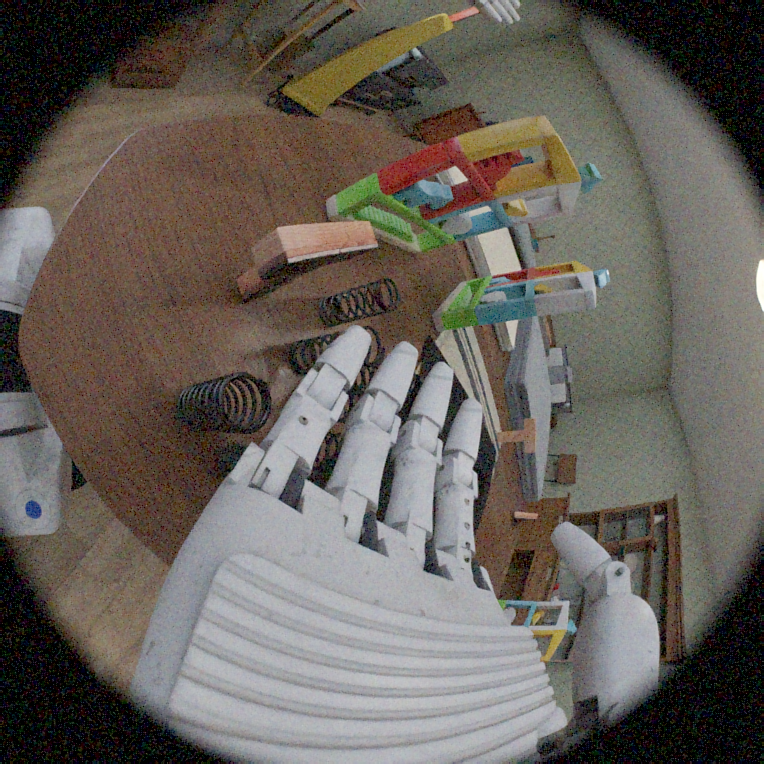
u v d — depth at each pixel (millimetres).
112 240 81
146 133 78
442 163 153
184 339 121
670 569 822
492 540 469
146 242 99
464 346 402
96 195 65
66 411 62
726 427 877
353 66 794
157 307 108
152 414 103
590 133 1470
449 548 78
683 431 1792
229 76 696
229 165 137
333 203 206
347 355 98
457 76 1679
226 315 142
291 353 174
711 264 875
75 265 64
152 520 90
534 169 167
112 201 75
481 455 419
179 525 102
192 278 125
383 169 178
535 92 1458
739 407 720
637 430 2291
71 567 251
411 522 73
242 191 148
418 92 1978
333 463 155
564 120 1532
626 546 1294
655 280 1948
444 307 344
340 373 94
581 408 3069
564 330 2870
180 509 105
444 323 331
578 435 2770
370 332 242
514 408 591
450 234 282
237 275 148
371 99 1481
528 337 697
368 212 227
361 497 69
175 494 105
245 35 516
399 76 1102
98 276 77
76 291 67
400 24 863
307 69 1170
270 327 166
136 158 79
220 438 132
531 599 1266
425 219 234
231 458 123
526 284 309
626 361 2611
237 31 494
